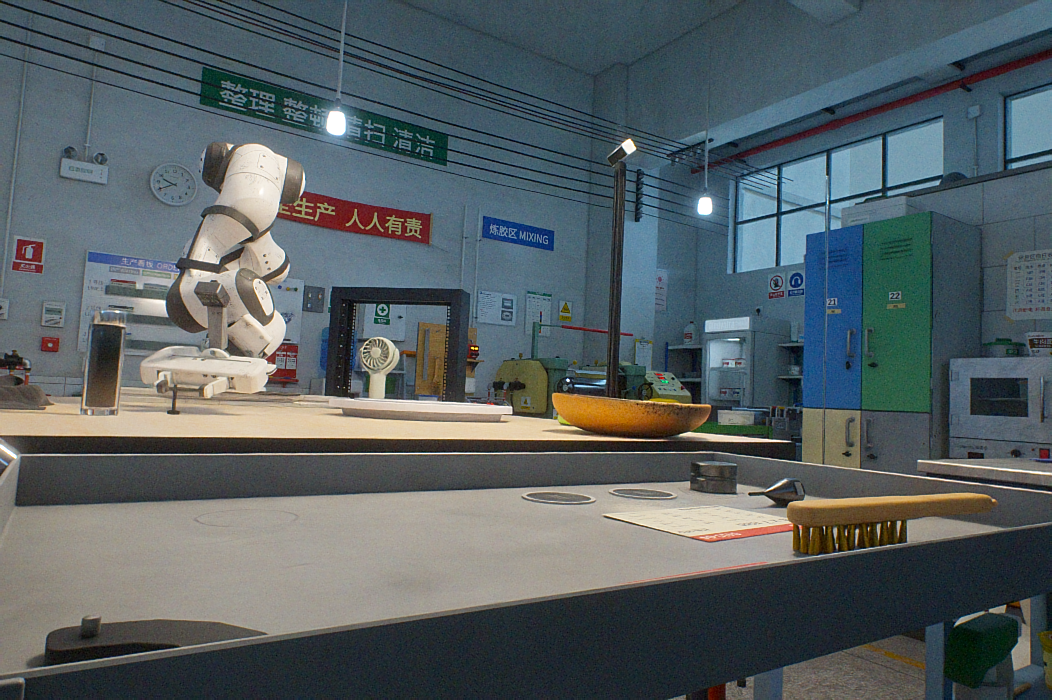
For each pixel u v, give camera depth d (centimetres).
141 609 27.2
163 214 480.1
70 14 453.9
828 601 26.9
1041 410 250.5
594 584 34.2
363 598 30.1
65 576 31.2
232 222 134.7
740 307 720.1
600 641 20.6
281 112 526.8
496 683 18.5
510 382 516.3
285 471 57.3
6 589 28.9
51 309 439.7
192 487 53.3
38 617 25.8
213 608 27.8
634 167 678.5
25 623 25.1
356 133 559.5
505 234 635.8
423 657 17.4
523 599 19.2
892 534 47.9
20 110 435.2
